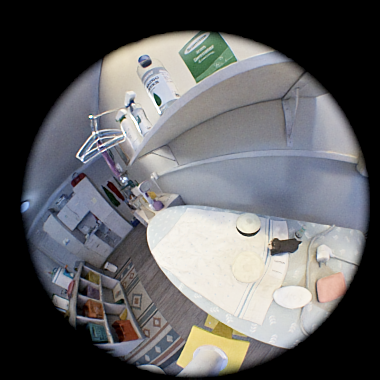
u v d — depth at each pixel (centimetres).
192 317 53.9
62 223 83.9
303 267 10.9
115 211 197.8
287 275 12.4
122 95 26.2
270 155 23.2
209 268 23.8
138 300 78.6
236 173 38.3
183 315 57.3
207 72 5.8
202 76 6.7
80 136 59.2
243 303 12.7
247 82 5.1
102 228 199.0
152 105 29.4
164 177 77.4
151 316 58.2
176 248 34.3
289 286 9.3
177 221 47.7
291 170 21.7
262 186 34.3
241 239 26.8
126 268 134.8
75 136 49.5
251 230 24.6
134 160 35.8
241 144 27.8
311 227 15.7
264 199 37.9
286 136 15.9
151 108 31.1
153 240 43.4
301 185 21.7
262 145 23.4
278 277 13.3
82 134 60.0
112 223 192.1
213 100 10.7
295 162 19.0
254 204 43.8
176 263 28.9
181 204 86.3
